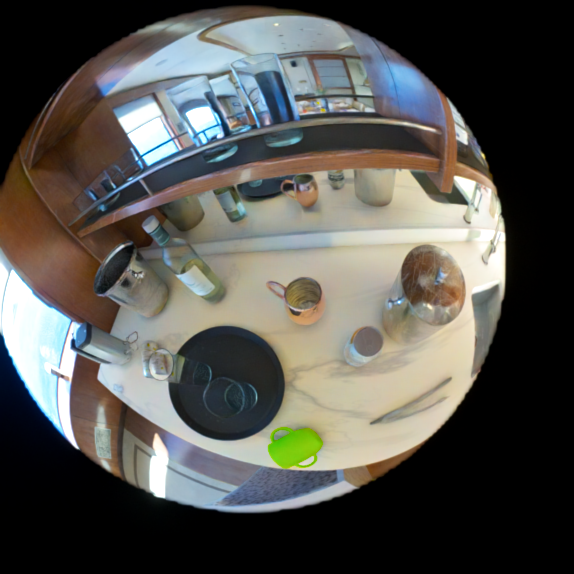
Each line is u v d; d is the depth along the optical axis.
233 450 0.269
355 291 0.423
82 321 0.516
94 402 0.877
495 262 0.186
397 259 0.421
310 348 0.383
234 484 0.582
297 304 0.453
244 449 0.267
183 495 0.409
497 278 0.155
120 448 0.815
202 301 0.563
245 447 0.271
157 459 0.786
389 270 0.414
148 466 0.702
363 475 0.195
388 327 0.314
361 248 0.485
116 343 0.481
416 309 0.205
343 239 0.489
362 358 0.246
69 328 1.111
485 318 0.221
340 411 0.269
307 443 0.203
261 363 0.394
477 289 0.238
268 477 0.399
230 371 0.403
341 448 0.205
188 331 0.513
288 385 0.347
